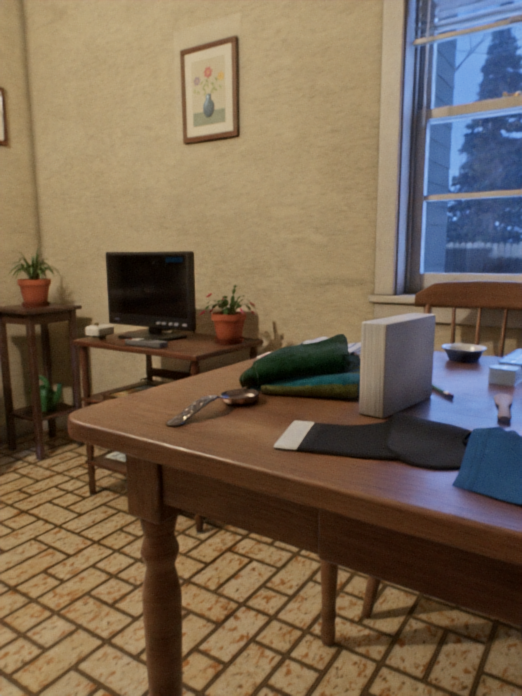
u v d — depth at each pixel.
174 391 0.846
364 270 1.905
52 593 1.550
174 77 2.236
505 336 1.683
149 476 0.729
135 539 1.843
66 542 1.825
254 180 2.098
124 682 1.226
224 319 1.920
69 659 1.297
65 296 2.834
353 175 1.876
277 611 1.468
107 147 2.506
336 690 1.202
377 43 1.765
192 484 0.698
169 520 0.757
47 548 1.788
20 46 2.689
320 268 1.998
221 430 0.657
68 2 2.506
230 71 2.067
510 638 1.362
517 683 1.219
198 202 2.263
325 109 1.896
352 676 1.241
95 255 2.660
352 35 1.806
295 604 1.497
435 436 0.607
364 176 1.855
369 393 0.705
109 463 2.124
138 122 2.379
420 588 0.528
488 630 1.391
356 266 1.919
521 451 0.492
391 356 0.695
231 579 1.614
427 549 0.518
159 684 0.794
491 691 1.197
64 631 1.393
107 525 1.939
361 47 1.795
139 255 2.054
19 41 2.683
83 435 0.689
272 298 2.132
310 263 2.018
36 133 2.768
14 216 2.744
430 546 0.516
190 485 0.700
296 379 0.816
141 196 2.435
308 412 0.731
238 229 2.172
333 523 0.572
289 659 1.294
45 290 2.572
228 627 1.406
